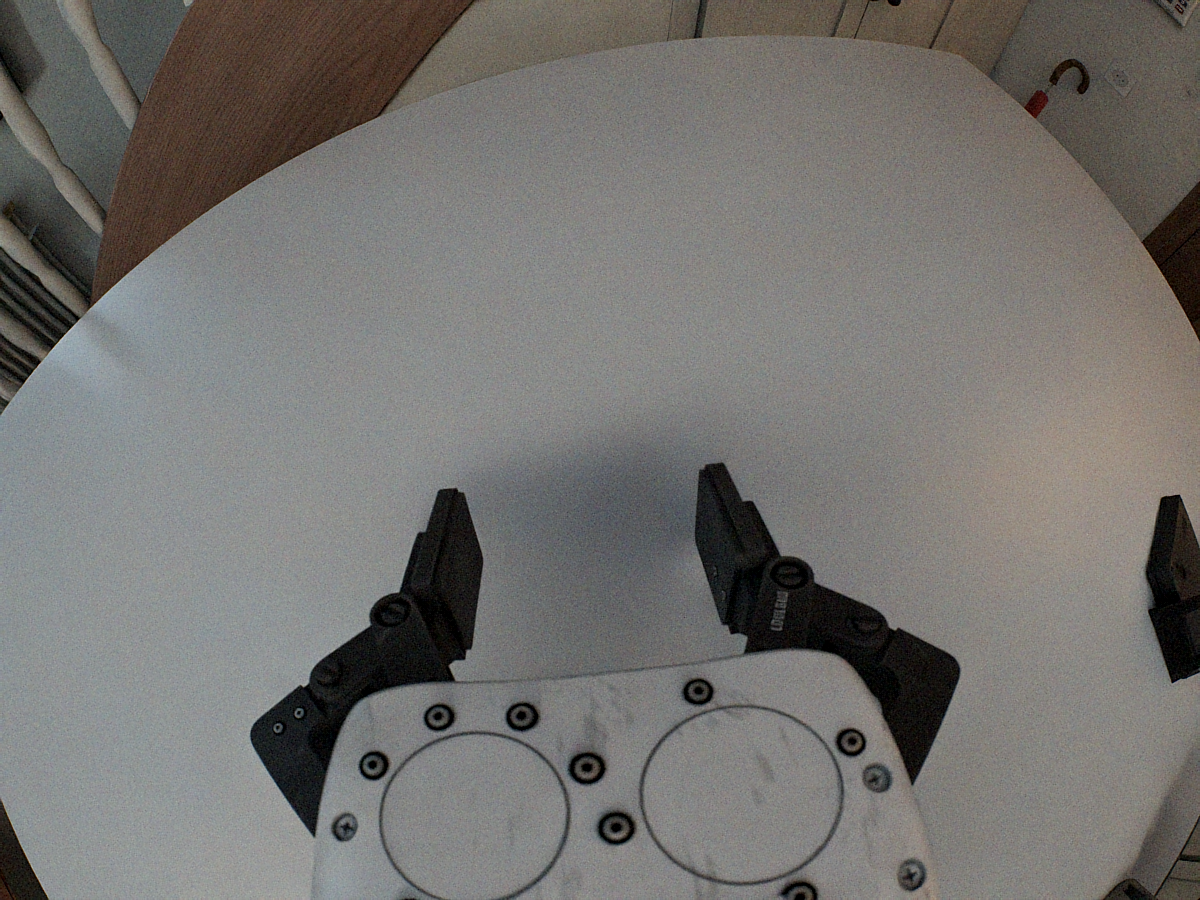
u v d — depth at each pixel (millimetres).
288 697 84
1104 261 360
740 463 246
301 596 212
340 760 61
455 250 287
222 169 372
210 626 200
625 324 271
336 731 85
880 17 552
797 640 87
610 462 243
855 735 60
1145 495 250
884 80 428
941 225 327
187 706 181
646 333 269
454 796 56
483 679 205
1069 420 269
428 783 58
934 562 230
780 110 366
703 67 388
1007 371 278
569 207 302
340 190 309
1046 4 460
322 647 204
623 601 221
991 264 318
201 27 211
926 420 260
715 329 272
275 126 374
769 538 121
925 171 355
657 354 265
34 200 513
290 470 234
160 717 175
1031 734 190
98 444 230
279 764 70
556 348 264
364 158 323
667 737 65
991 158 393
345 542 223
